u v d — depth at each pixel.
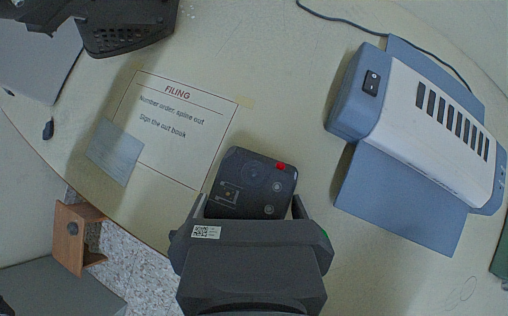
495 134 0.280
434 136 0.210
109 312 0.834
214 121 0.297
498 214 0.265
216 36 0.310
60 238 0.779
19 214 0.639
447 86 0.256
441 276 0.262
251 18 0.312
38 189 0.756
